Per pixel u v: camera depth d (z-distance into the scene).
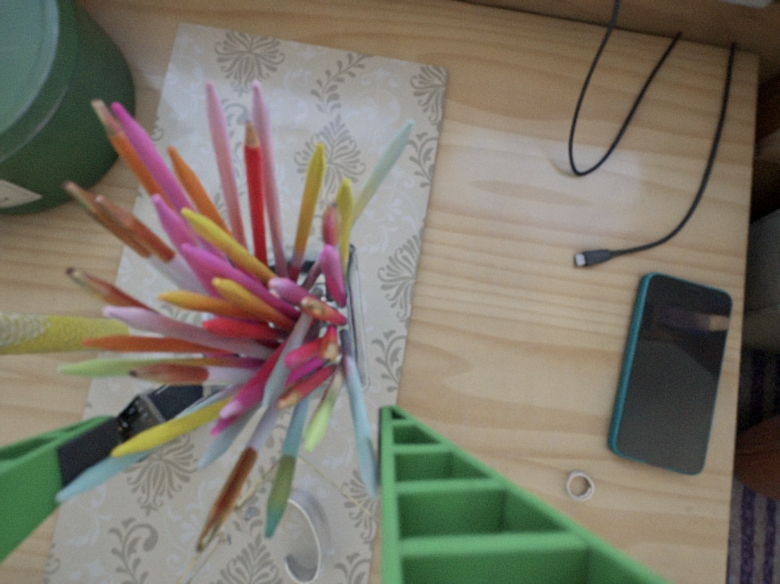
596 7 0.347
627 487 0.317
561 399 0.323
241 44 0.344
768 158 0.368
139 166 0.117
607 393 0.325
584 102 0.352
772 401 0.470
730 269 0.339
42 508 0.088
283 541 0.302
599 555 0.053
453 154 0.343
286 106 0.339
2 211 0.315
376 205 0.332
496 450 0.317
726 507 0.318
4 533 0.079
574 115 0.315
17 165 0.271
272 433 0.310
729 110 0.355
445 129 0.345
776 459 0.374
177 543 0.299
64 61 0.262
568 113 0.350
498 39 0.356
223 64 0.341
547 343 0.327
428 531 0.070
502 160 0.343
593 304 0.332
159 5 0.349
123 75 0.324
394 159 0.120
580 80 0.354
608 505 0.315
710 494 0.318
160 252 0.122
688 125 0.352
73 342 0.260
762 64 0.377
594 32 0.359
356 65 0.345
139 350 0.112
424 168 0.337
